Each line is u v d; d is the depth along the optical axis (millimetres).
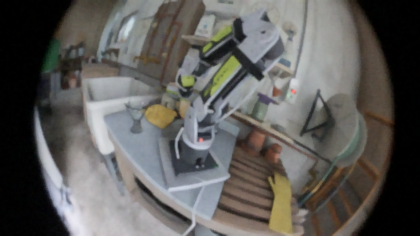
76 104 811
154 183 221
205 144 292
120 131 295
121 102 396
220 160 409
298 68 554
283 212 216
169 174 242
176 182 230
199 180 265
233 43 248
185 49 731
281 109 662
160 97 690
